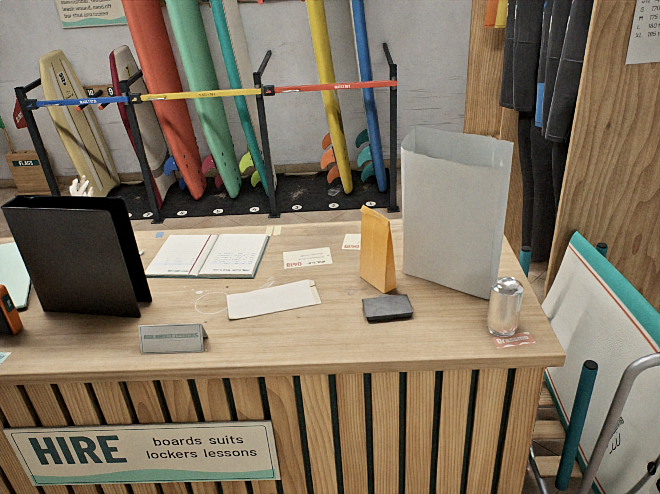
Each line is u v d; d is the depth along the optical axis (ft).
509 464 4.445
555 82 6.192
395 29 12.399
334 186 13.335
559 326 6.310
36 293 4.445
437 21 12.296
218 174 13.108
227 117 13.521
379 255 4.359
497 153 3.954
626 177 6.225
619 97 5.761
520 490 4.614
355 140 13.767
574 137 5.994
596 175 6.219
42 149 11.553
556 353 3.750
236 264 4.891
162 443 4.347
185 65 10.912
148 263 5.084
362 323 4.152
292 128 13.636
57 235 4.080
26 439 4.352
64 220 3.993
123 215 4.127
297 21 12.349
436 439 4.393
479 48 10.756
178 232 5.557
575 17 5.787
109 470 4.532
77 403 4.170
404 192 4.306
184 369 3.863
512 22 7.685
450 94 13.132
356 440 4.329
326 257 4.975
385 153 13.931
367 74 10.915
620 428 4.935
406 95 13.163
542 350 3.783
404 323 4.121
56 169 14.321
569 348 6.007
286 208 12.496
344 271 4.766
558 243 6.686
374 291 4.489
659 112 5.835
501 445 4.416
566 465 5.136
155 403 4.155
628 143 6.018
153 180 12.500
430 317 4.161
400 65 12.805
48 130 13.776
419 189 4.190
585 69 5.621
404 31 12.418
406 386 4.033
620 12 5.337
